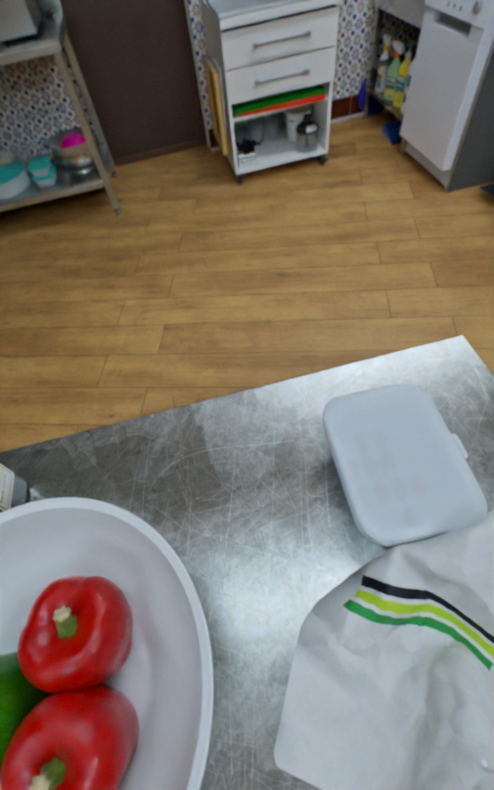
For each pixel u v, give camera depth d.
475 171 2.109
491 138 1.981
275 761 0.296
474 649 0.319
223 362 1.681
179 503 0.423
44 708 0.259
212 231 2.247
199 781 0.214
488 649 0.315
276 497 0.414
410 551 0.308
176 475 0.442
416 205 2.146
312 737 0.296
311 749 0.293
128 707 0.296
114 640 0.286
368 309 1.751
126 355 1.775
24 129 2.489
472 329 1.615
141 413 1.582
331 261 1.969
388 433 0.370
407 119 2.248
